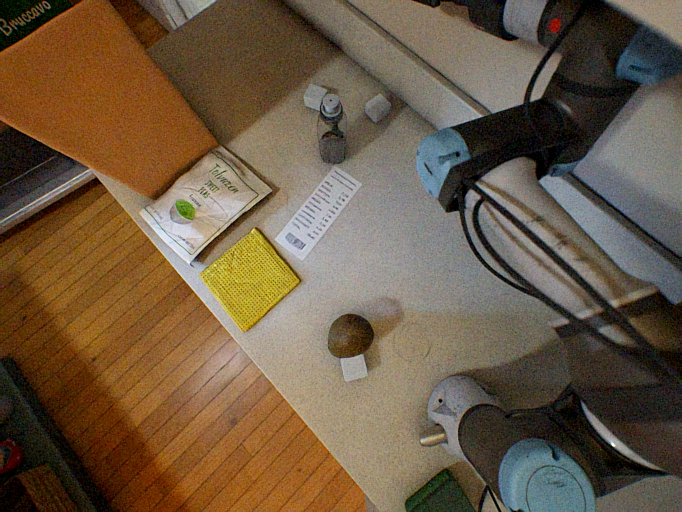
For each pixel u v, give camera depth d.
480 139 0.226
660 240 0.431
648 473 0.257
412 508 0.418
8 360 1.329
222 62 0.634
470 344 0.492
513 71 0.413
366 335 0.424
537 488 0.267
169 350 1.356
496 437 0.317
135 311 1.399
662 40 0.165
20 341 1.370
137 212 0.553
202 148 0.549
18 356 1.354
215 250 0.534
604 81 0.204
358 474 0.448
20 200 1.380
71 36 0.300
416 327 0.499
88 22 0.303
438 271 0.522
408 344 0.493
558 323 0.180
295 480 1.228
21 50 0.282
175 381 1.324
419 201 0.554
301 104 0.607
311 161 0.576
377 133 0.590
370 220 0.546
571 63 0.214
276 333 0.498
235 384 1.319
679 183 0.360
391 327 0.499
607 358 0.154
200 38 0.650
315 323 0.502
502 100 0.459
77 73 0.327
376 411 0.469
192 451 1.257
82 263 1.457
